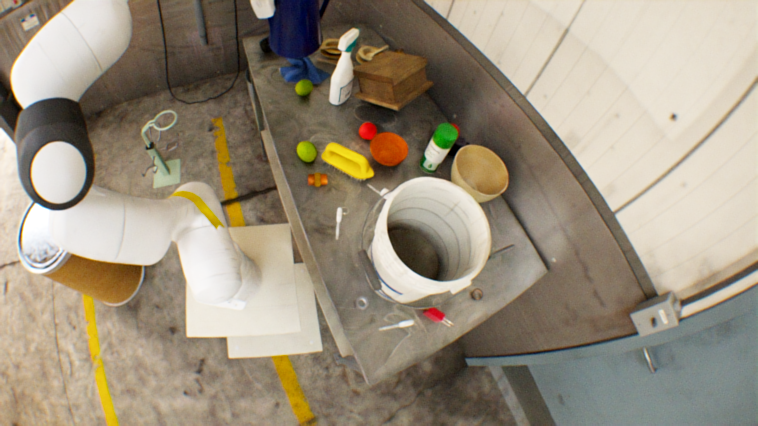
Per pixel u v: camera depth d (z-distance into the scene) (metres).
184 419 0.967
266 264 0.832
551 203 0.749
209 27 1.947
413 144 0.996
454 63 0.988
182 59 2.042
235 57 2.275
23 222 0.767
